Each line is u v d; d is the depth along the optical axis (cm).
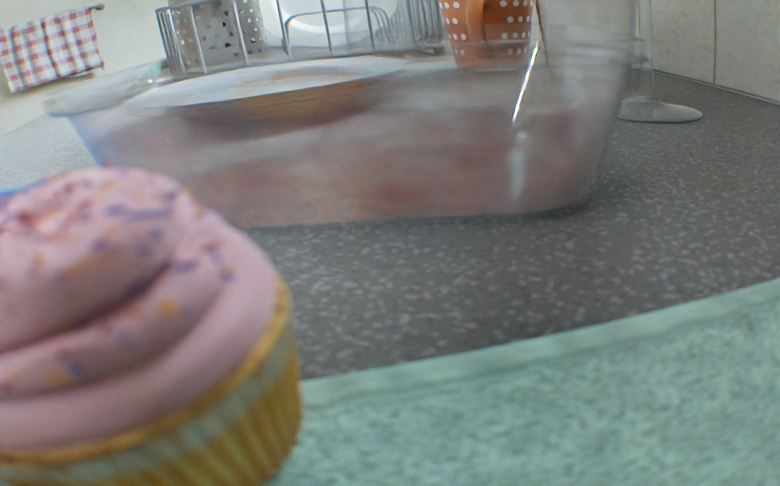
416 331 11.4
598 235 14.7
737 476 6.3
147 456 5.3
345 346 11.1
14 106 179.1
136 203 5.6
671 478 6.6
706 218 15.1
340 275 13.9
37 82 168.9
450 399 8.9
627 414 8.0
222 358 5.6
